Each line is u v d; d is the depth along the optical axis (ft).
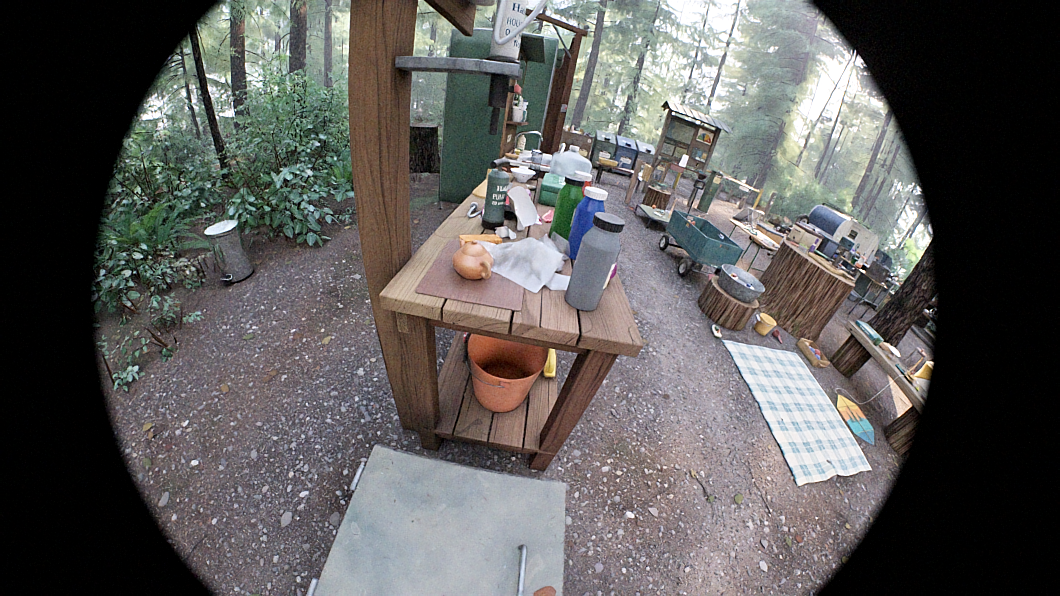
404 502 1.664
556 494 1.884
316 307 5.122
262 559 1.813
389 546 1.406
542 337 1.822
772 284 7.855
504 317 1.785
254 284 5.288
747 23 39.577
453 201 10.191
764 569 2.239
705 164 18.947
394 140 1.509
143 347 2.945
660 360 5.479
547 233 3.045
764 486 3.274
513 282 2.117
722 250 7.976
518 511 1.750
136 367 2.730
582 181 2.550
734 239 15.818
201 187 7.460
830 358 6.488
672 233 10.086
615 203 15.885
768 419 4.404
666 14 40.338
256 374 3.617
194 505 1.897
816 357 5.986
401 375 2.788
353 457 3.090
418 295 1.824
